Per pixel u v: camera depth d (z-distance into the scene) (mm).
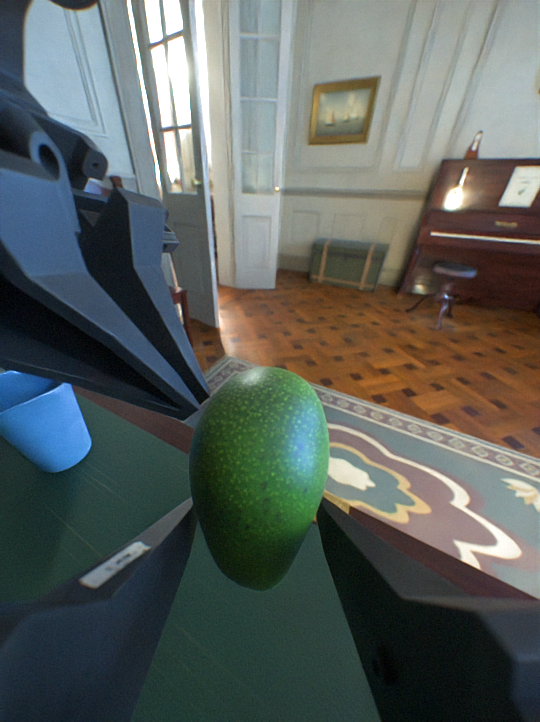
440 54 2327
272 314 2483
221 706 143
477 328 2370
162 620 76
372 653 61
